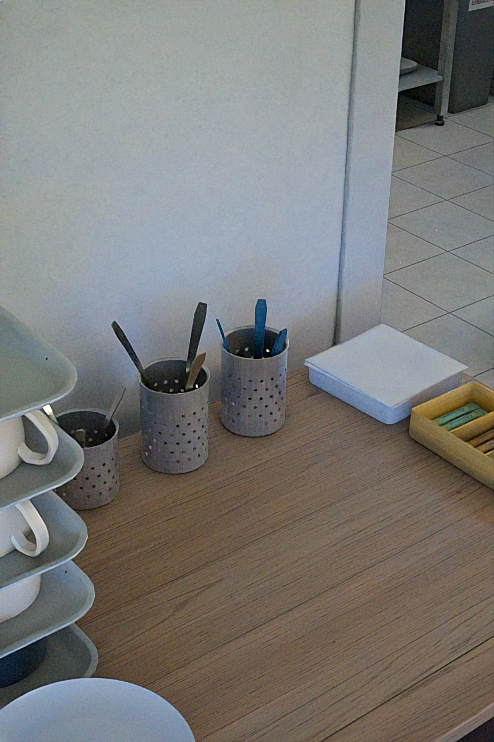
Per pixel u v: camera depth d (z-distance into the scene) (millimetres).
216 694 1330
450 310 3870
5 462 1196
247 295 2016
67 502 1585
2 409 1145
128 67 1696
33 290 1752
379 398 1765
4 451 1191
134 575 1488
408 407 1783
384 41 1953
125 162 1758
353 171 2030
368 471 1674
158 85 1738
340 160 2019
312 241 2057
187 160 1825
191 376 1577
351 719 1304
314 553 1529
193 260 1913
